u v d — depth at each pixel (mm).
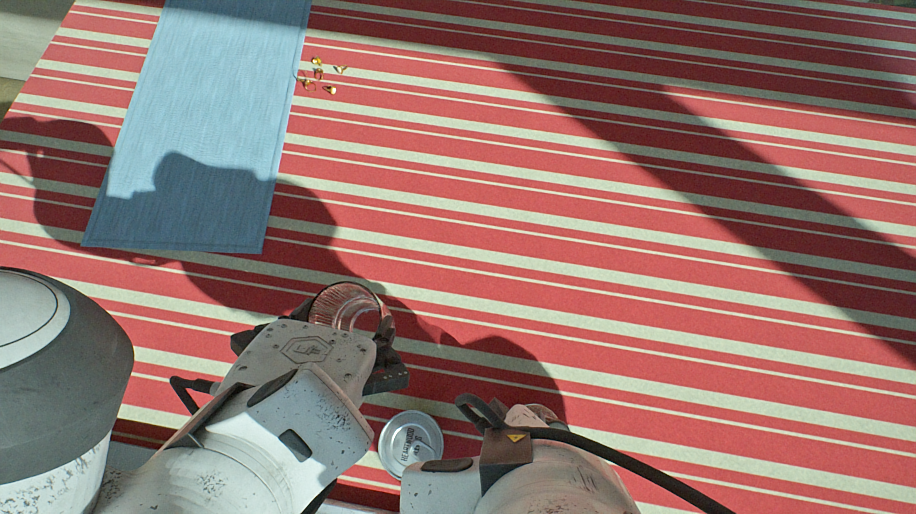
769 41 870
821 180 766
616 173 771
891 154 784
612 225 738
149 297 697
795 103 820
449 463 264
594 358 665
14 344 159
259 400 256
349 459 263
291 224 739
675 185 763
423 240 729
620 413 638
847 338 675
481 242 728
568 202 752
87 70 847
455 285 703
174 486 224
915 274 709
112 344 193
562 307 691
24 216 744
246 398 271
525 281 705
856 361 663
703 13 895
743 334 677
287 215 744
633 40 871
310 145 790
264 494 242
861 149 787
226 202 750
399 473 511
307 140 794
